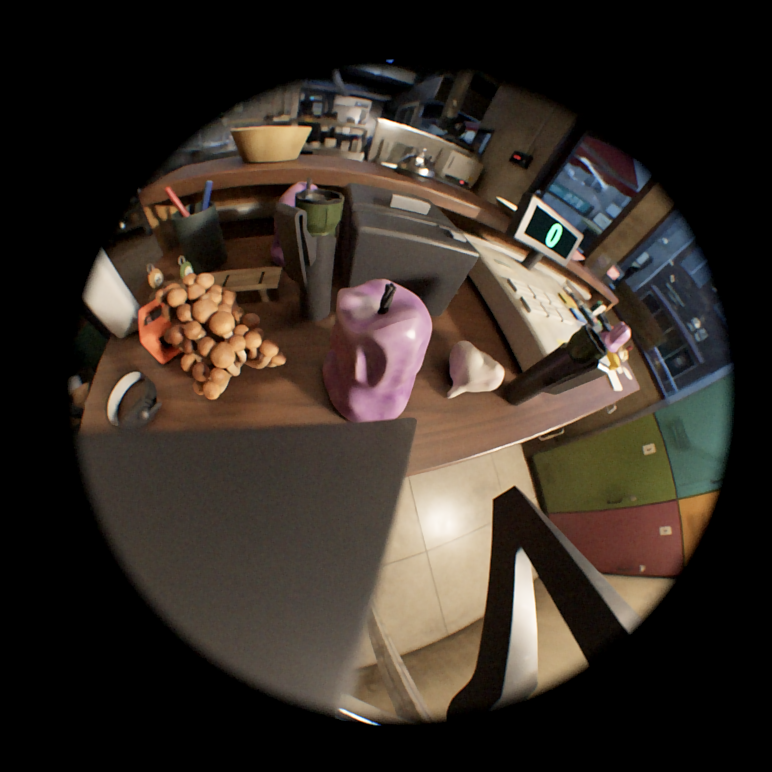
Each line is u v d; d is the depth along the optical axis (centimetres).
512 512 5.4
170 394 14.4
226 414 16.0
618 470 73.2
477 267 35.1
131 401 12.1
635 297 88.2
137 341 14.3
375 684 41.7
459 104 109.1
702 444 34.3
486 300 34.7
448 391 24.7
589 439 91.0
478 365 21.3
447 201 29.3
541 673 29.0
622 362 62.0
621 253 80.1
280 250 23.2
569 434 140.8
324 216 12.5
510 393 26.3
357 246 16.5
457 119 117.9
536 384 22.5
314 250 14.9
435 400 23.6
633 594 39.8
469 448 22.3
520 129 99.7
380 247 17.1
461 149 150.0
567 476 103.3
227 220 27.4
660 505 48.5
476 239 47.8
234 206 26.4
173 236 20.2
